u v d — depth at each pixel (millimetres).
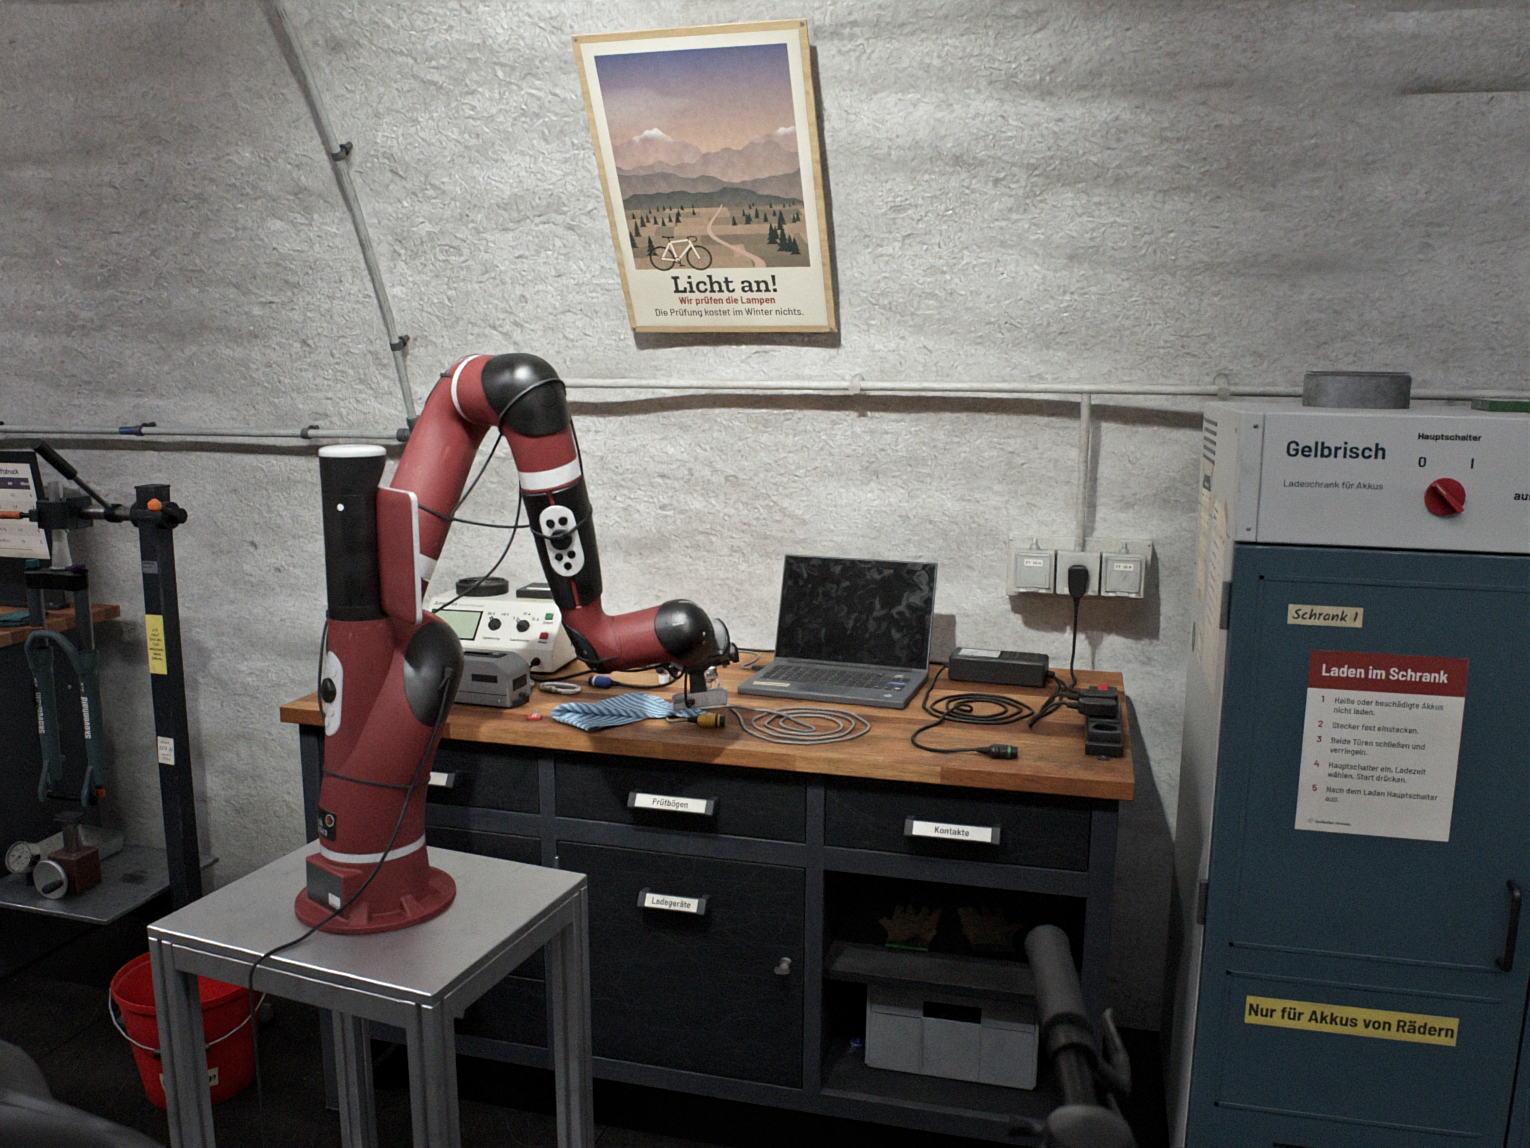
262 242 2600
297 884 1659
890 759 1922
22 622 2838
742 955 2062
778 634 2511
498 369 1662
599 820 2097
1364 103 1944
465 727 2097
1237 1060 1827
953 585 2596
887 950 2143
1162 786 2576
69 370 2931
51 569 2571
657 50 2105
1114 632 2536
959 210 2219
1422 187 2006
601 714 2131
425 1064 1391
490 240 2487
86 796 2603
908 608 2436
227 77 2374
